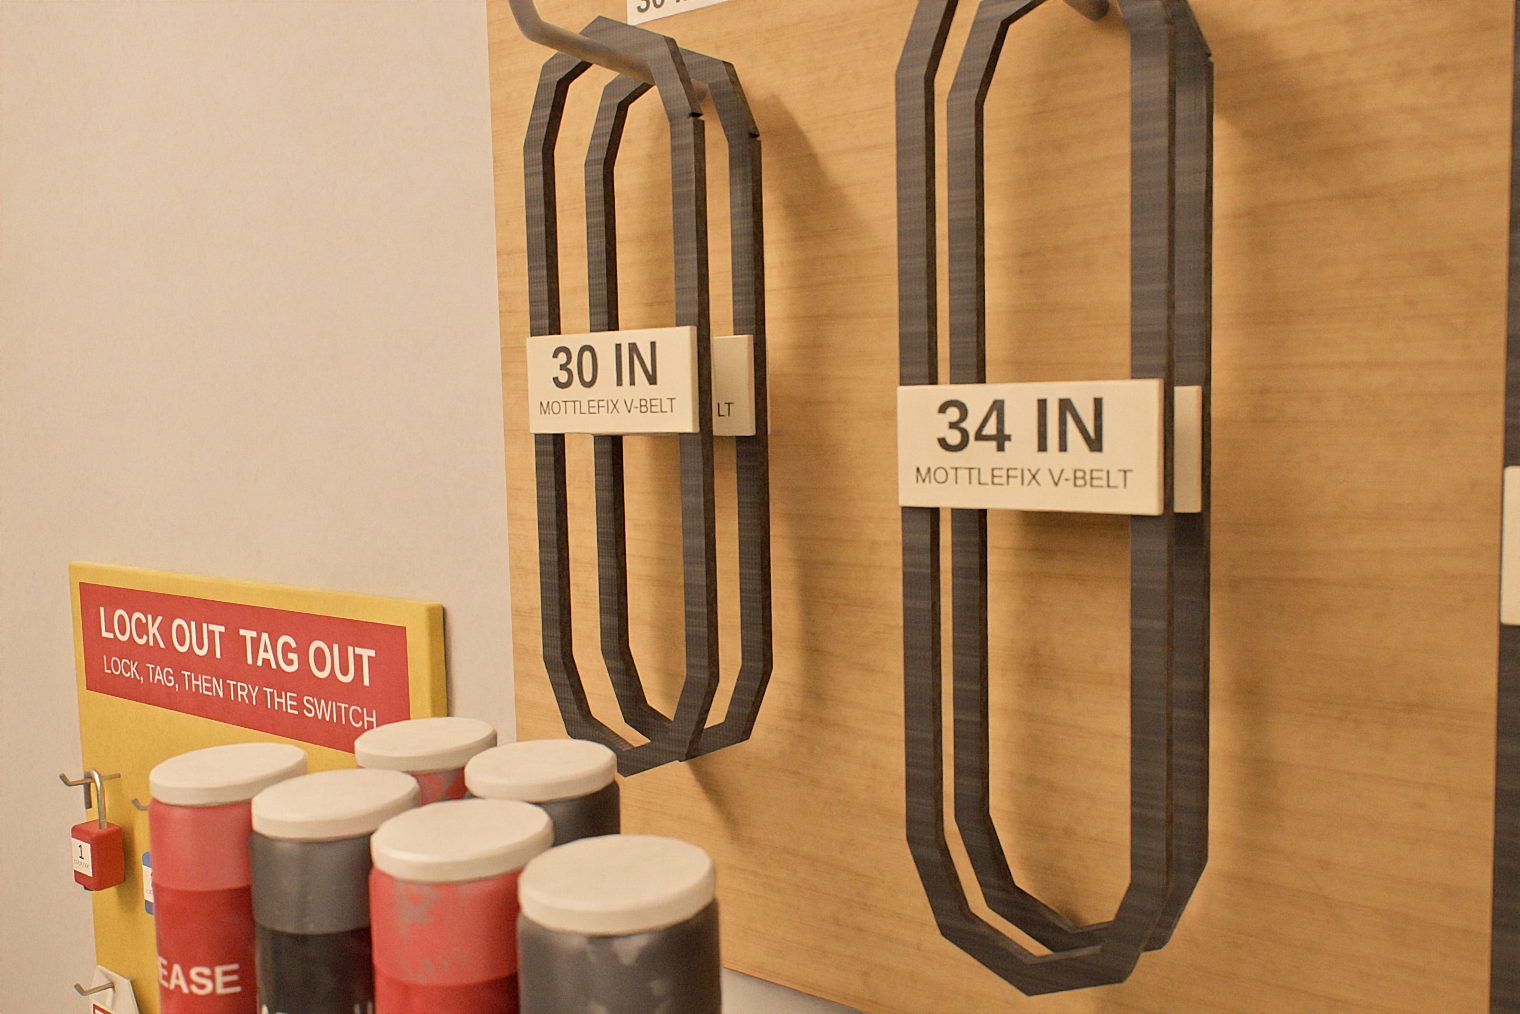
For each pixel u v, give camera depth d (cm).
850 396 57.7
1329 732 46.6
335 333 83.3
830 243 57.7
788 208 58.9
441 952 35.1
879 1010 59.6
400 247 78.7
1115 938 44.9
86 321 102.7
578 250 67.0
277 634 87.5
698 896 32.6
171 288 94.7
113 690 101.9
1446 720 44.3
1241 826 48.8
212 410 92.8
